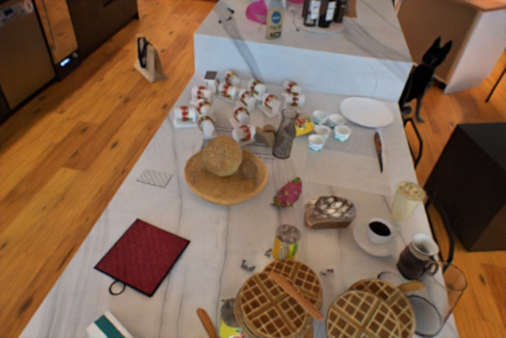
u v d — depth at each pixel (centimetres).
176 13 516.7
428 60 316.1
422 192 125.2
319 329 99.8
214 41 192.7
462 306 204.3
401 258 112.0
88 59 394.0
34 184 251.7
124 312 99.9
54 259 209.2
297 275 102.6
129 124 310.8
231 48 193.3
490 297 209.9
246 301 89.3
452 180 240.2
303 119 163.5
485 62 381.5
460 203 234.2
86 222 229.9
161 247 114.0
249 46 190.8
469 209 227.1
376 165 154.2
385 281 96.2
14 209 234.5
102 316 92.7
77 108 323.5
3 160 267.6
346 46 192.1
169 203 130.4
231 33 195.5
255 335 85.6
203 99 171.3
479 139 222.7
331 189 141.4
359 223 126.8
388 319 90.7
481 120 351.9
